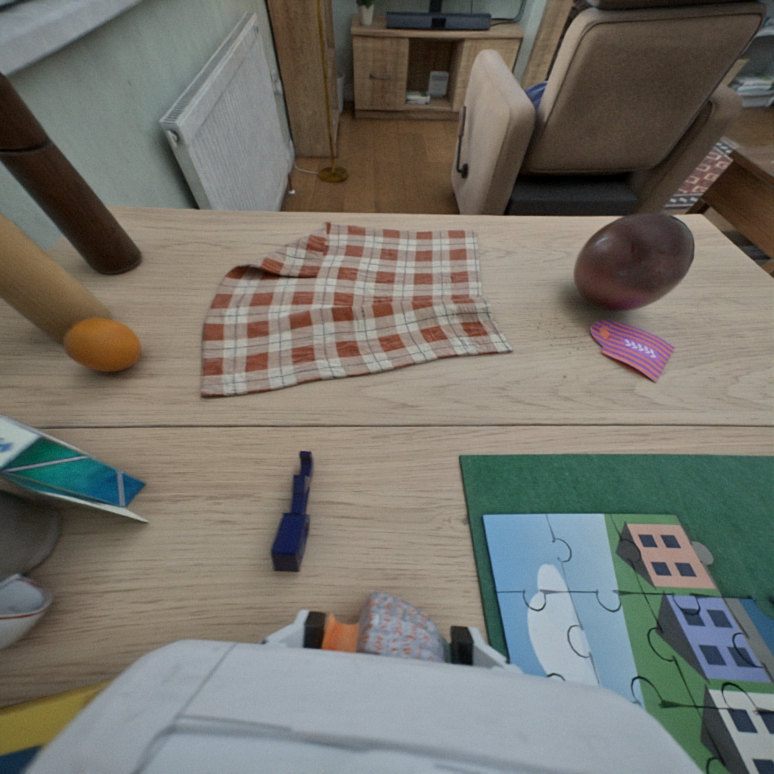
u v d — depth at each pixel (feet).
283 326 1.139
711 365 1.125
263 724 0.344
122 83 2.377
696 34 3.374
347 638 0.586
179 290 1.255
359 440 0.927
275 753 0.327
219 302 1.212
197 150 2.857
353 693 0.388
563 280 1.358
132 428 0.928
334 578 0.738
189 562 0.748
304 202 6.275
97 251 1.204
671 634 0.694
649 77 3.597
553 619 0.696
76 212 1.107
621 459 0.908
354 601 0.716
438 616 0.706
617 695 0.434
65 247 1.370
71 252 1.354
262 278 1.301
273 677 0.402
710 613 0.718
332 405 0.994
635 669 0.661
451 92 8.513
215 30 3.804
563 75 3.592
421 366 1.086
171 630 0.683
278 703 0.369
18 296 0.930
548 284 1.341
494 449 0.923
